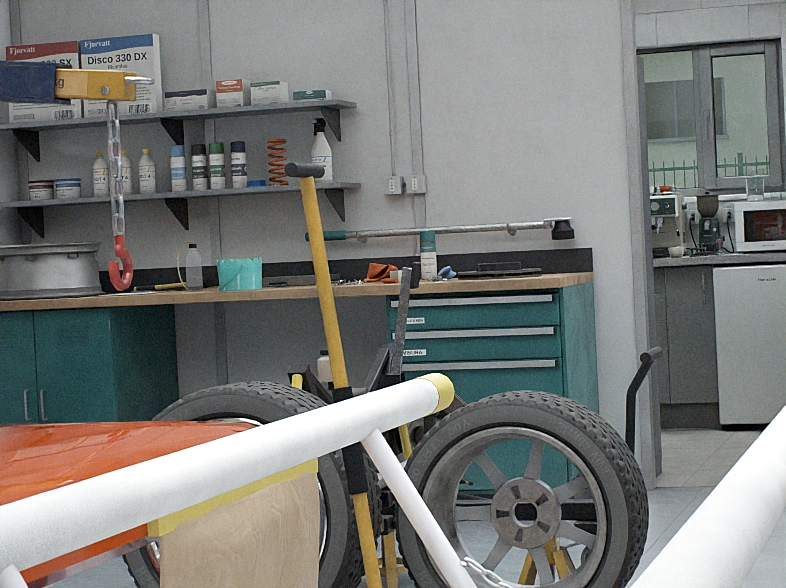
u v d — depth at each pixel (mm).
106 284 8166
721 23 10025
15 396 7600
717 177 10202
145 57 7903
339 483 4229
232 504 1961
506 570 5863
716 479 7713
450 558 2039
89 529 1371
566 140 7574
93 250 7766
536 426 4488
